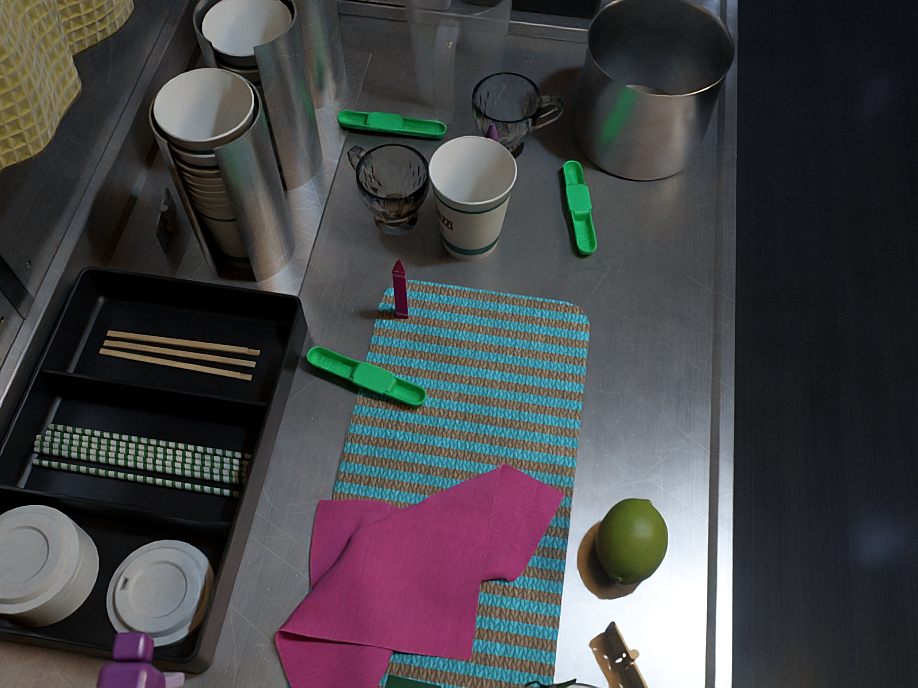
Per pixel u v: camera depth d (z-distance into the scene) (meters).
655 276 0.918
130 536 0.772
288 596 0.752
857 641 1.612
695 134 0.937
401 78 1.055
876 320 1.953
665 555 0.772
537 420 0.832
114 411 0.831
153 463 0.800
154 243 0.932
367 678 0.704
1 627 0.688
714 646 0.730
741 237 2.062
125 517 0.764
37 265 0.824
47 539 0.715
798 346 1.918
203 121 0.811
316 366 0.845
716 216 0.956
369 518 0.781
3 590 0.694
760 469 1.776
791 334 1.933
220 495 0.788
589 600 0.752
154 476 0.799
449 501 0.785
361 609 0.728
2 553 0.712
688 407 0.844
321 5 0.916
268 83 0.833
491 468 0.808
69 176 0.857
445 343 0.872
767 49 2.372
